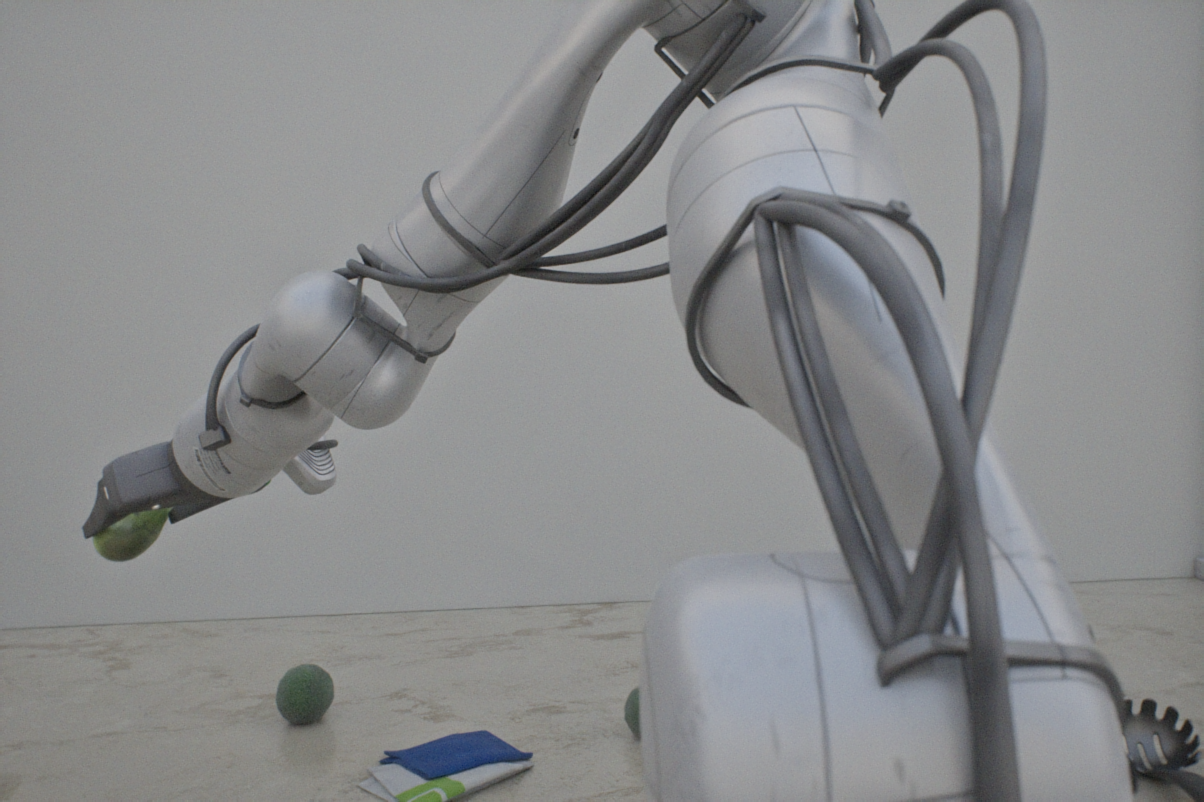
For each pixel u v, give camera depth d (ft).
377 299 4.862
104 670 4.321
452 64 4.782
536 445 4.928
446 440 4.920
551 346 4.892
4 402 4.875
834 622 0.806
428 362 2.205
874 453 1.068
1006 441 4.960
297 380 2.231
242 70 4.770
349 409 2.240
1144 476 4.984
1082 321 4.919
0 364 4.861
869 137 1.324
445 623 4.775
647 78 4.800
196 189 4.810
